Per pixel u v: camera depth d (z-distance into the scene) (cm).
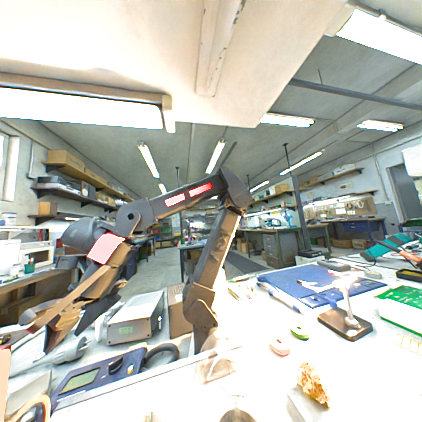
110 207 315.2
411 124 263.6
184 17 9.4
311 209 477.3
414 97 198.4
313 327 30.7
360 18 22.2
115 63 11.5
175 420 13.0
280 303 40.6
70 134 203.7
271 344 26.5
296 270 63.8
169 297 35.3
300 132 254.1
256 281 57.0
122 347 30.4
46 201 179.8
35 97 11.7
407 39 25.6
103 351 29.9
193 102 15.8
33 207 163.5
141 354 25.4
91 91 12.6
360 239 351.8
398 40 25.6
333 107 202.0
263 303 41.4
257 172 441.3
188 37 10.4
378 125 249.3
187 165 342.7
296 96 177.4
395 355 23.2
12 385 24.5
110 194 341.2
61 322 18.3
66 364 27.6
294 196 270.1
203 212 830.0
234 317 36.5
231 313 38.3
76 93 12.5
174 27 9.8
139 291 221.8
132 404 14.5
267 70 13.2
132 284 255.2
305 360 23.8
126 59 11.3
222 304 43.0
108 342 30.7
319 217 451.5
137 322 32.0
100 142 227.5
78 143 224.6
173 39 10.4
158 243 706.6
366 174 332.1
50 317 16.8
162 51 11.0
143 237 465.4
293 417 17.2
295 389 20.0
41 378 22.5
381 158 305.9
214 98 15.5
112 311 42.5
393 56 141.8
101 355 28.9
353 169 334.9
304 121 214.5
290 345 26.9
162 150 267.8
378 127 250.9
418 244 87.1
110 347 30.7
